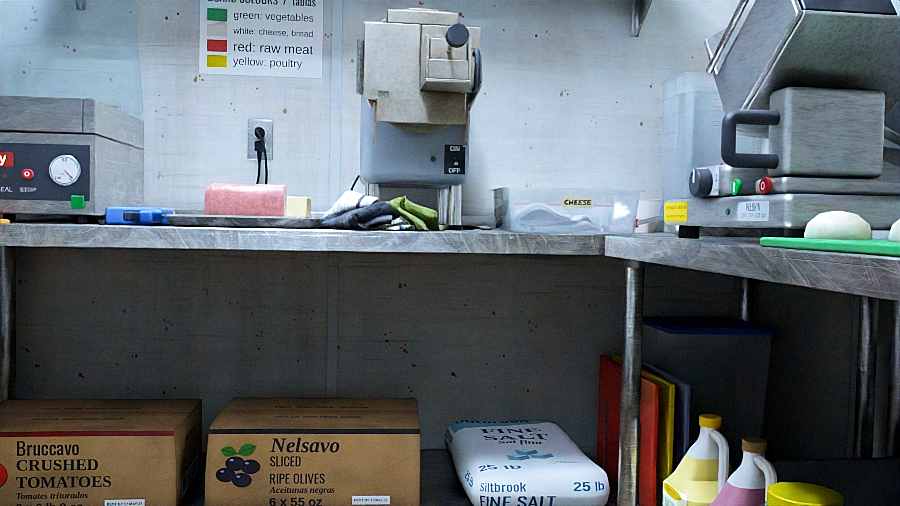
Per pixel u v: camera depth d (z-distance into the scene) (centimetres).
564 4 247.8
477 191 246.9
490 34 245.5
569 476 189.0
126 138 205.4
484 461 194.9
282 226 178.2
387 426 193.3
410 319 245.9
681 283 255.9
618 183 252.1
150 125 234.5
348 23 240.2
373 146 199.3
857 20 117.1
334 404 214.9
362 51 186.1
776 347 246.3
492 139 246.8
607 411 222.3
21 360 232.8
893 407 179.9
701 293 256.8
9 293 223.8
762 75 125.4
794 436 235.5
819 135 124.3
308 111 239.8
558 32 248.0
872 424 191.4
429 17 187.8
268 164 239.0
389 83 187.3
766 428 251.4
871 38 120.2
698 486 162.7
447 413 248.5
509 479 187.3
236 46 236.4
